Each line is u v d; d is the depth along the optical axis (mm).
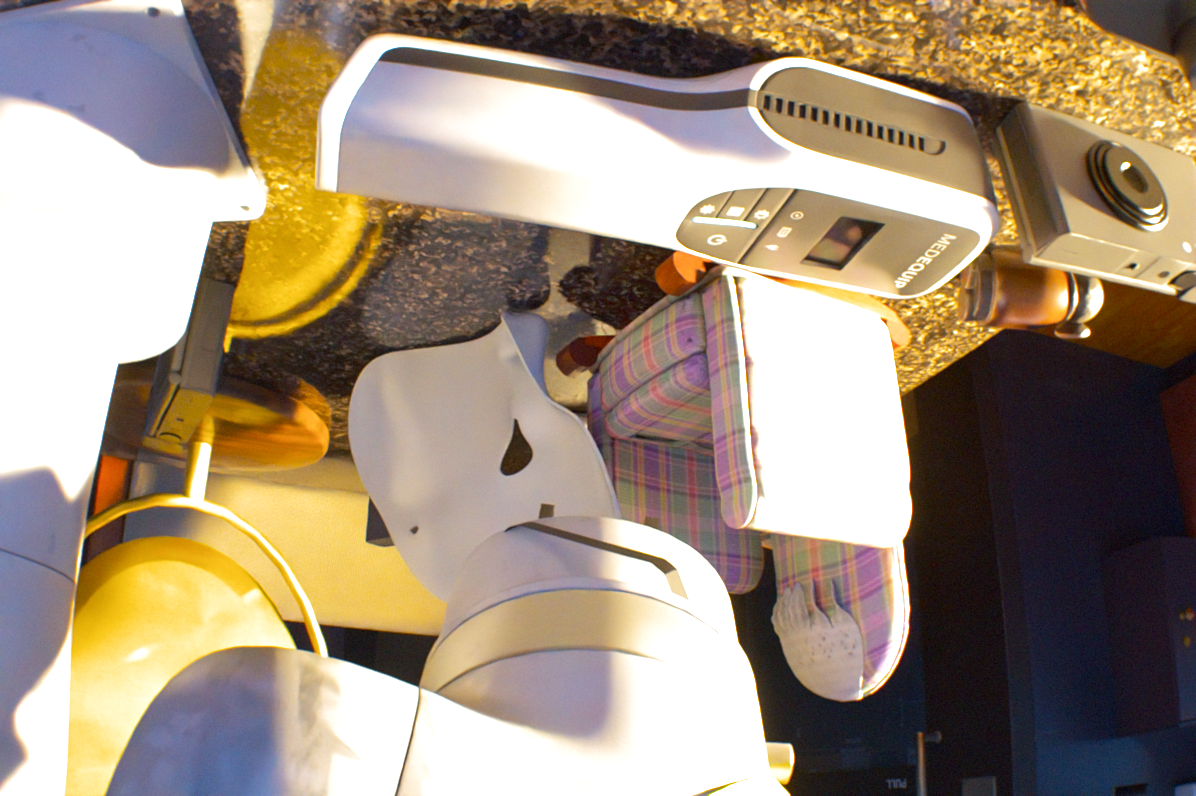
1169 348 2060
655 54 286
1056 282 353
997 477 1783
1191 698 1511
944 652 1815
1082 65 271
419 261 406
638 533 231
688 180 256
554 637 169
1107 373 2058
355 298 436
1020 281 355
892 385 389
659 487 435
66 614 238
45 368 239
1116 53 263
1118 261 280
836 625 381
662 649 169
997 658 1643
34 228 240
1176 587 1608
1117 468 1938
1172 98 278
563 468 436
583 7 267
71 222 241
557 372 511
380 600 843
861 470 358
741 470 333
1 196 226
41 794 209
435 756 125
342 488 713
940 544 1890
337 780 114
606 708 150
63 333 247
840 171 257
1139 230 278
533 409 429
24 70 239
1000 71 280
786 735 2851
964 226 273
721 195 262
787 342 364
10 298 235
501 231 384
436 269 412
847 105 268
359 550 852
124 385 499
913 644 3147
